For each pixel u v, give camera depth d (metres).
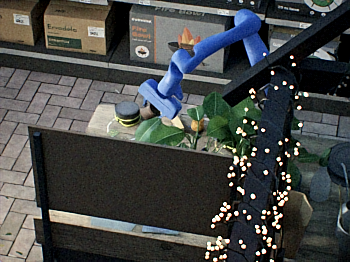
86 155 3.623
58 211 4.134
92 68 6.141
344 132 5.805
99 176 3.677
